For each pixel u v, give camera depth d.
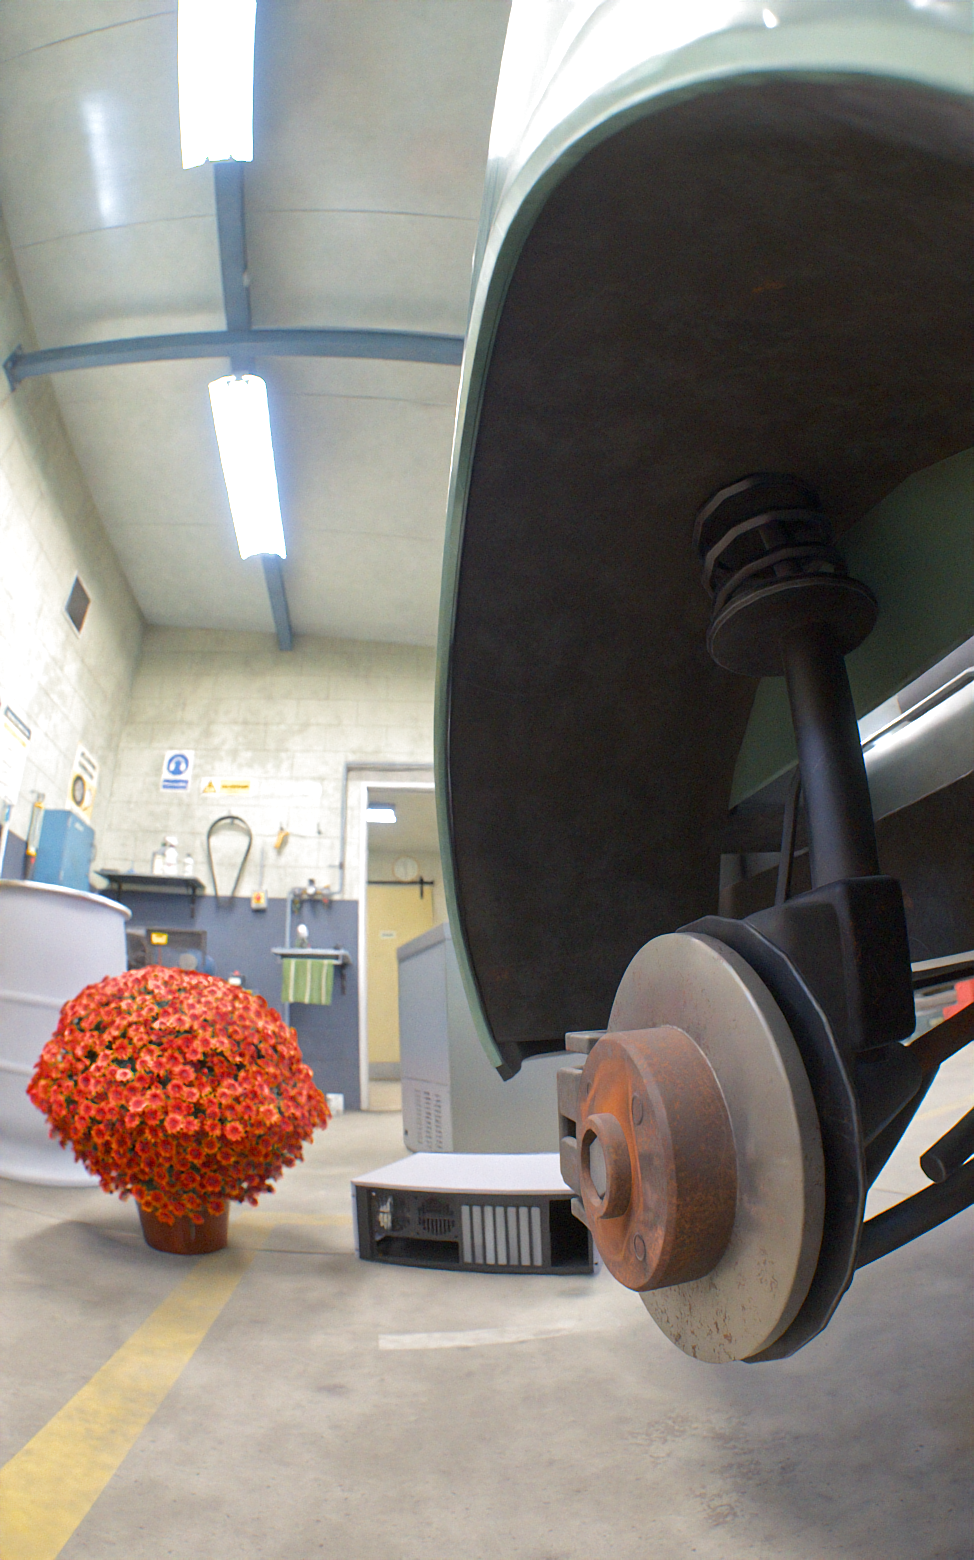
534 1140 1.805
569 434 0.384
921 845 0.405
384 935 6.753
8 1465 0.179
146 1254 0.807
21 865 2.716
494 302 0.238
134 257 1.892
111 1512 0.178
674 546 0.494
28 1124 1.097
